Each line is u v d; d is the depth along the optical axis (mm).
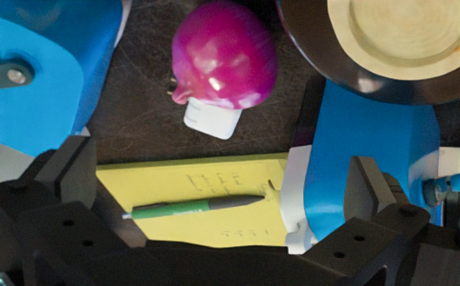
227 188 470
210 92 316
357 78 279
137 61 382
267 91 329
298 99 392
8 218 122
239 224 509
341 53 266
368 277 119
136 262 100
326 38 260
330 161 319
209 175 459
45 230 109
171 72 387
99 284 92
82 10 298
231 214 498
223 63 303
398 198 171
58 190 142
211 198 480
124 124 434
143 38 366
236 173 453
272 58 318
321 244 120
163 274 98
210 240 537
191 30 306
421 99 285
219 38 301
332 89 359
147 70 388
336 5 235
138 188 485
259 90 321
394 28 248
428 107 364
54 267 106
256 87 318
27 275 120
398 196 172
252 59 308
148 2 344
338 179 308
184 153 453
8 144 348
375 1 239
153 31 361
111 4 316
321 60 273
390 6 240
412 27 247
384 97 287
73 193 154
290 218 315
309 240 314
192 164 452
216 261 119
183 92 319
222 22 303
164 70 386
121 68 389
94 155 176
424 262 150
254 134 425
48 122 328
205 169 453
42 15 283
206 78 308
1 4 276
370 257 118
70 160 153
